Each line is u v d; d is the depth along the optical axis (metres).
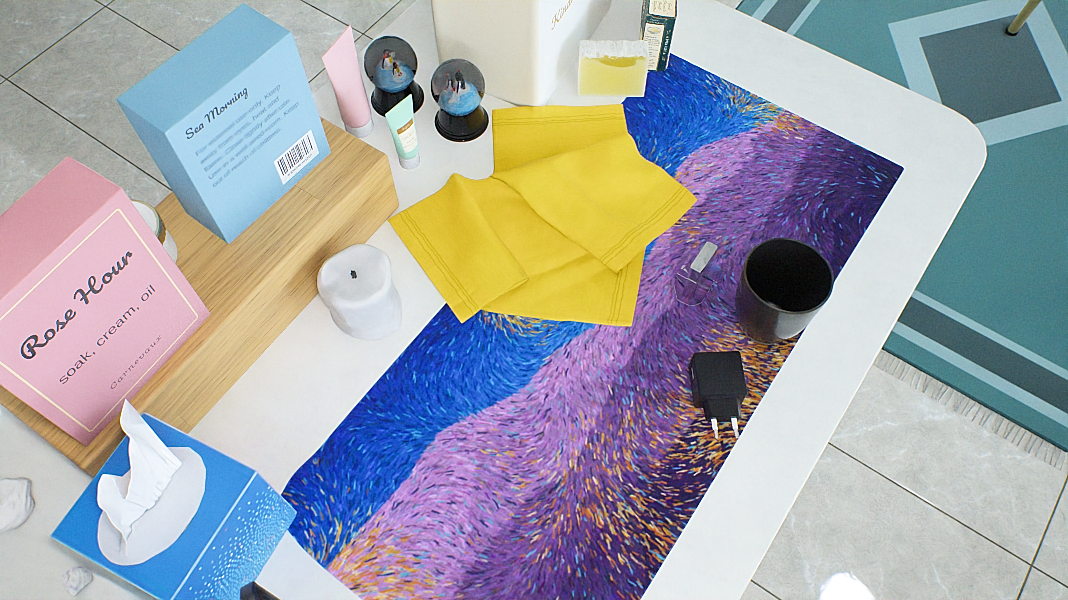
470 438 0.801
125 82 2.027
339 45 0.877
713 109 1.001
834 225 0.920
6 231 0.582
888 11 2.137
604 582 0.737
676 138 0.979
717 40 1.057
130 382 0.712
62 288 0.596
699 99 1.008
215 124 0.702
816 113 0.999
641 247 0.893
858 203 0.934
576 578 0.739
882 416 1.611
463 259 0.892
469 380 0.831
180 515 0.639
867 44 2.080
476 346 0.849
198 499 0.645
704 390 0.789
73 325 0.623
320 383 0.830
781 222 0.922
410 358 0.842
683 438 0.801
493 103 1.007
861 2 2.152
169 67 0.697
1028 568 1.473
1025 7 2.034
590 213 0.913
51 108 1.987
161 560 0.623
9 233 0.581
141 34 2.105
